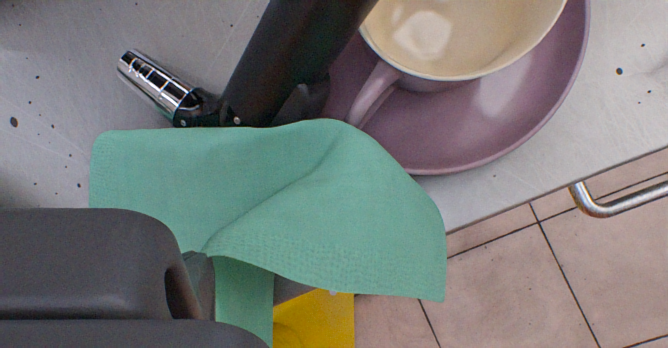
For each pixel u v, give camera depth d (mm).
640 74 256
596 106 257
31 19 283
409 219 203
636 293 1104
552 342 1112
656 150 254
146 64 250
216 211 255
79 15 281
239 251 149
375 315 1145
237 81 211
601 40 258
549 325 1114
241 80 208
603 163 255
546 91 248
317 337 1141
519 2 223
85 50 280
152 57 277
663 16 257
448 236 1141
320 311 1143
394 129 258
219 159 230
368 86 205
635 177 1116
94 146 264
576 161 256
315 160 218
